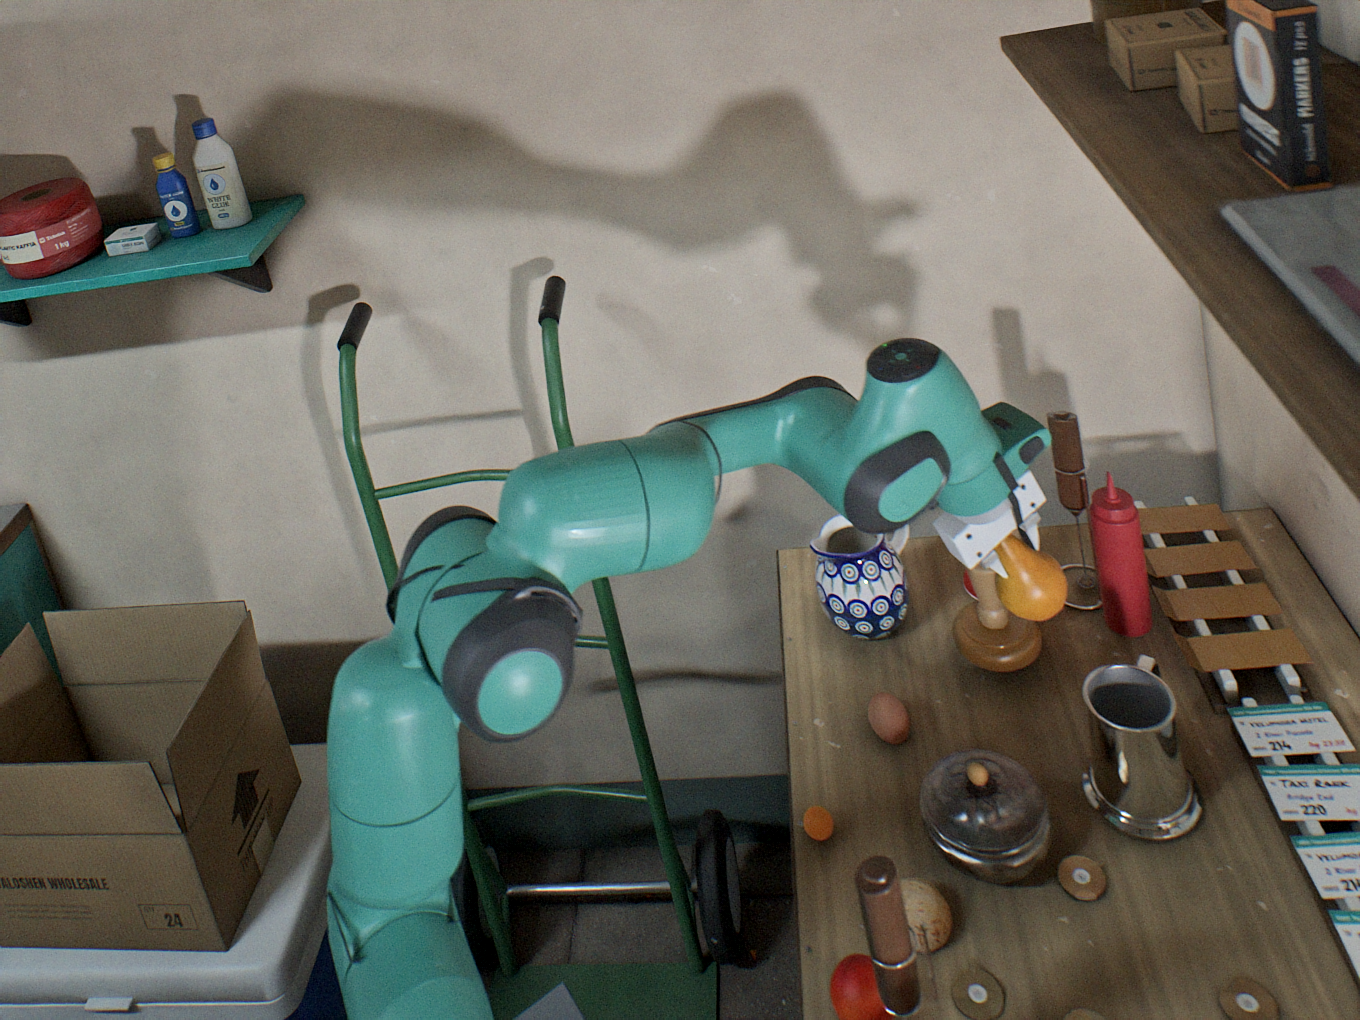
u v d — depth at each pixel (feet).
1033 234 5.548
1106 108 3.592
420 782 3.057
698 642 6.409
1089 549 5.002
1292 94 2.785
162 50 6.000
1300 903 3.481
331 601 6.718
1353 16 3.480
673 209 5.794
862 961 3.437
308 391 6.384
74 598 7.002
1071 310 5.614
